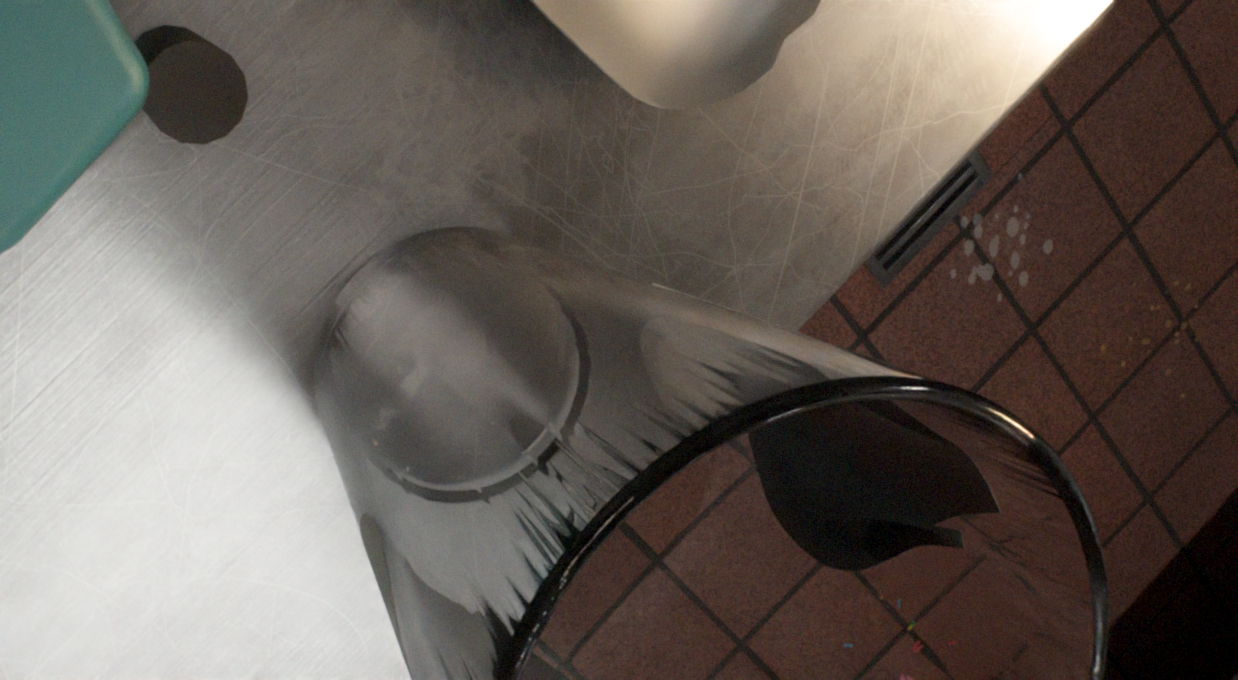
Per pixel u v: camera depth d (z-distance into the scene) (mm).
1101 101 1500
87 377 270
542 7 265
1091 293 1573
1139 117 1527
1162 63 1519
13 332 262
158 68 225
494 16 281
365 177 280
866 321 1461
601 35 274
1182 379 1668
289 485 293
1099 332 1594
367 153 279
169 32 240
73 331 267
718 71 288
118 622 286
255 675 302
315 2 267
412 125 281
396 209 285
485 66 284
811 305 332
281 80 268
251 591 296
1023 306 1539
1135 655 1776
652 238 310
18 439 268
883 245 1443
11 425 267
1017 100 339
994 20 329
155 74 225
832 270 331
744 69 289
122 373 272
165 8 257
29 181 216
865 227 331
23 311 262
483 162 289
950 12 324
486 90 285
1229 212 1621
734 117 309
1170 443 1691
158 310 272
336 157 277
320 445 293
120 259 266
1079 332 1582
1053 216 1519
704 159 309
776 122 314
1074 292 1562
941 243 1470
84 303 266
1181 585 1772
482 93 285
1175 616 1784
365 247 285
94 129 218
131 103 220
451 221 290
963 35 327
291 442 290
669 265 313
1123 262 1578
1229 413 1720
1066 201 1520
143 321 271
